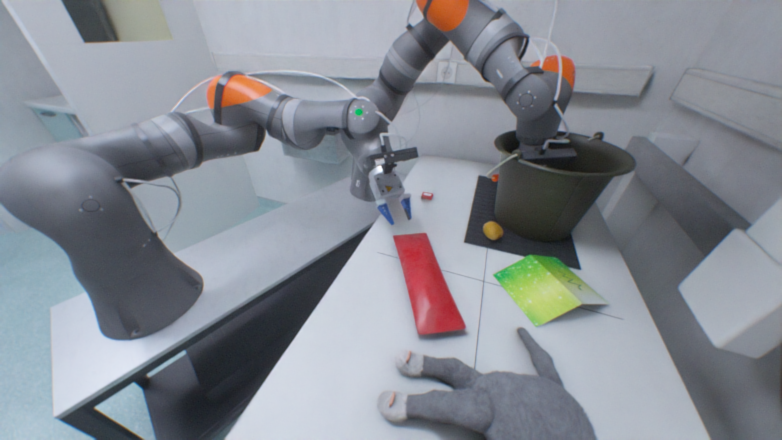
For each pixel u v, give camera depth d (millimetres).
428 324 519
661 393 446
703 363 689
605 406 431
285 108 715
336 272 1306
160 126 621
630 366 481
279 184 2127
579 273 662
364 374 472
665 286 868
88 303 750
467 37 708
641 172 853
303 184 2027
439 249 736
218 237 983
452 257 710
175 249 1756
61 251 1908
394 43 863
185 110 1633
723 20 878
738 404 592
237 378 952
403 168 1633
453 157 1479
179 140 638
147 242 628
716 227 556
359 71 1367
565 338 525
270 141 1915
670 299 837
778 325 389
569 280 610
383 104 985
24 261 1828
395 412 400
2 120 1907
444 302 547
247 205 2245
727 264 453
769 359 555
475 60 727
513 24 667
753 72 733
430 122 1421
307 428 409
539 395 359
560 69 601
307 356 499
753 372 578
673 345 789
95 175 513
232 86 705
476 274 661
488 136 1352
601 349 507
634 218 1044
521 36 656
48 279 1695
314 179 1957
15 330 1410
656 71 1006
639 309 577
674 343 788
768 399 542
